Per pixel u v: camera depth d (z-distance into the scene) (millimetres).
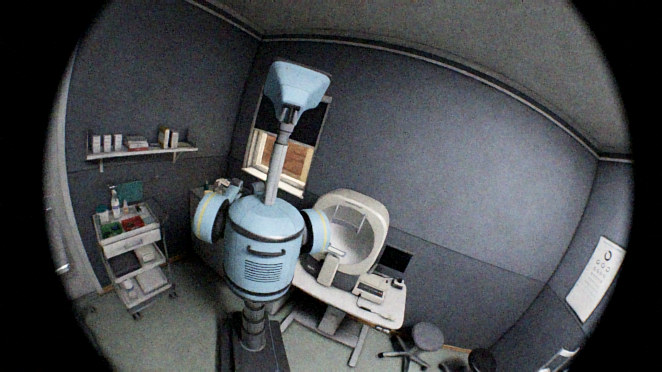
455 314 1401
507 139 1107
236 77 1643
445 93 1229
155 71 873
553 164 959
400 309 1170
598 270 455
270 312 1446
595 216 664
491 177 1196
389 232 1526
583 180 818
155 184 1223
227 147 1935
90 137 556
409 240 1479
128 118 819
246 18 1315
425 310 1501
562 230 953
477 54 953
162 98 1035
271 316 1512
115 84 615
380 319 1050
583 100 521
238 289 633
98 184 691
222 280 1680
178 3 707
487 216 1238
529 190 1078
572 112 718
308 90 669
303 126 1676
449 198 1333
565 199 928
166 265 1454
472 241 1300
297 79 644
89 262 590
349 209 1309
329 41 1435
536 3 283
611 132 427
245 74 1728
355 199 1173
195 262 1718
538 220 1060
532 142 1022
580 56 306
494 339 1253
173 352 729
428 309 1490
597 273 454
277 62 594
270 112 1775
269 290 658
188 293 1319
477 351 974
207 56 1231
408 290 1534
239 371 750
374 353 1370
